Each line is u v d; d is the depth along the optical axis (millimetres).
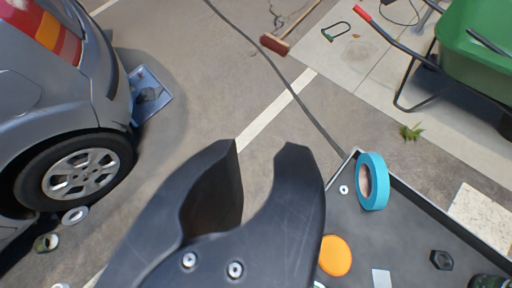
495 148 1303
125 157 1399
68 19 1017
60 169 1109
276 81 1747
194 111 1717
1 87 768
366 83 1625
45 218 1475
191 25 2207
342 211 519
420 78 1585
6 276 1338
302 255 63
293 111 1602
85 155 1206
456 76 1121
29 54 805
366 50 1766
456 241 465
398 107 1488
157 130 1681
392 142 1404
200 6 2332
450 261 436
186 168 105
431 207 468
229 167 125
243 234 71
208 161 110
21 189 1015
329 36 1847
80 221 1434
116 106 1190
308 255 63
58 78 905
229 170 125
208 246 68
